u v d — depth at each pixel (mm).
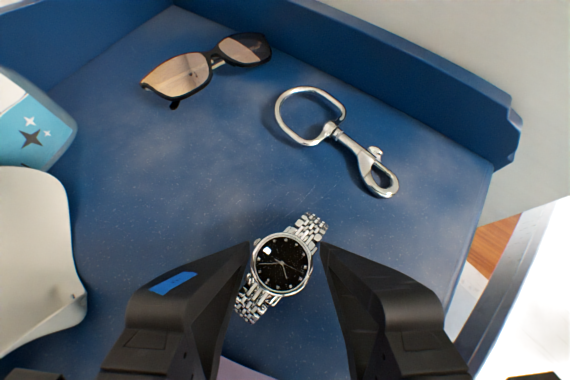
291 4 195
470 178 191
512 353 188
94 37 227
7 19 162
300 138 186
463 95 171
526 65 150
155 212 172
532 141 187
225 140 198
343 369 137
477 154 201
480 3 141
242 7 227
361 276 84
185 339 66
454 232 172
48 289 139
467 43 164
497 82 171
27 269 144
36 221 156
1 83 131
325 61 224
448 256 165
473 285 696
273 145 198
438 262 163
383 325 65
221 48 207
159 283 75
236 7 231
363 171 179
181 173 185
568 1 113
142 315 65
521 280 218
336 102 204
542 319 199
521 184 224
